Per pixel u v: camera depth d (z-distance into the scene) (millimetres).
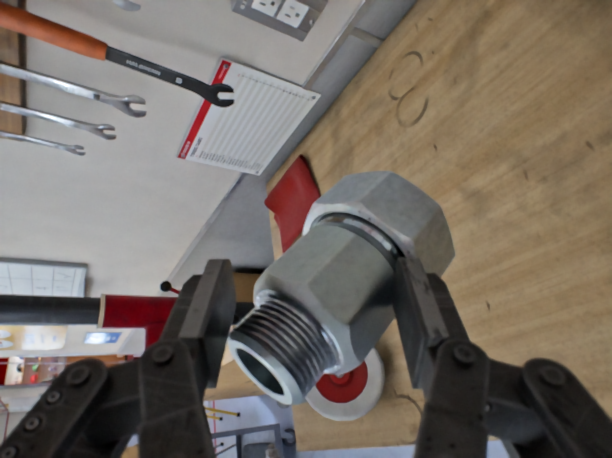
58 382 88
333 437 628
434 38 544
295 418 730
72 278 1285
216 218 1094
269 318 123
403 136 575
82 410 82
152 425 74
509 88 437
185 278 1462
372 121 641
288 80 694
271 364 115
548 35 404
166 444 71
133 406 91
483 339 428
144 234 1119
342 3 577
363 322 126
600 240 343
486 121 457
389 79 617
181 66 635
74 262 1213
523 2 433
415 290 114
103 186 890
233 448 3062
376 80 645
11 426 7896
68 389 86
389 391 537
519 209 411
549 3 407
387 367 546
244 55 634
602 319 334
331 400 533
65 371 91
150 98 684
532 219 398
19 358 8304
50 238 1062
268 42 619
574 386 84
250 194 1009
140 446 70
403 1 586
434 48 542
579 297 352
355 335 124
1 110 632
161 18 557
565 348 356
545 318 375
